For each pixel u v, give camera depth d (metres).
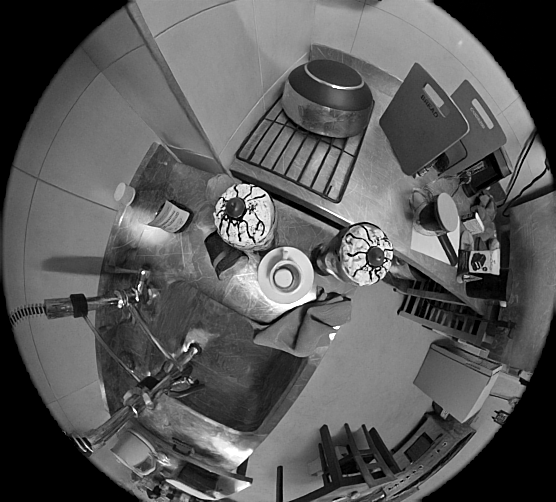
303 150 0.415
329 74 0.280
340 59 0.393
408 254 0.389
